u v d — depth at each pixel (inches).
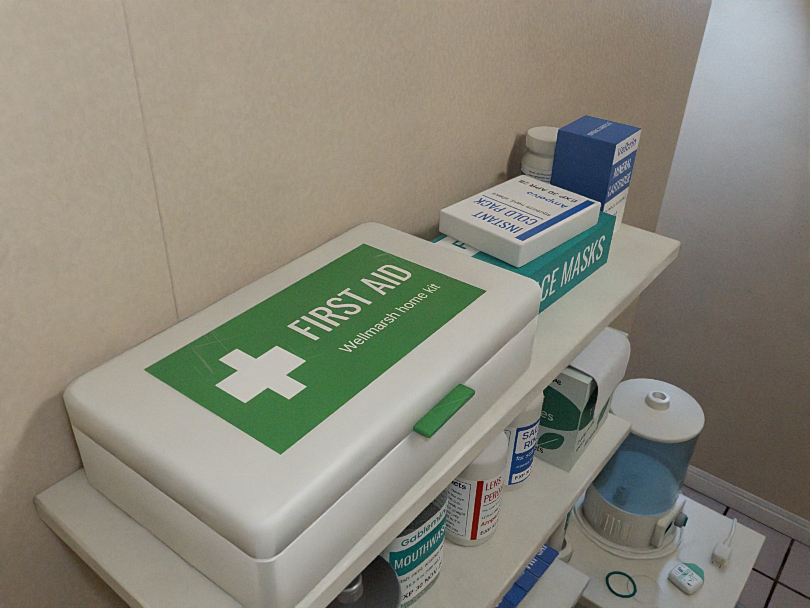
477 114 26.41
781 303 79.00
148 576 15.01
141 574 15.05
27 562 17.42
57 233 14.94
